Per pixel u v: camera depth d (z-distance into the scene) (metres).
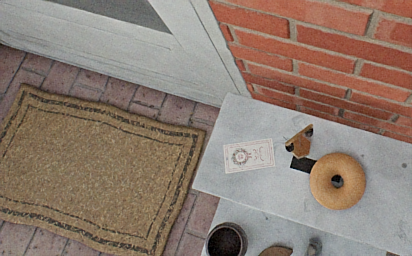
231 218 0.878
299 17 0.502
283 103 0.937
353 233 0.626
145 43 0.844
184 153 1.174
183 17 0.628
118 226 1.113
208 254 0.775
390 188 0.647
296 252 0.850
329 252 0.847
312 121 0.689
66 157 1.186
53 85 1.273
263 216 0.877
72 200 1.143
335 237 0.857
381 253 0.843
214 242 0.831
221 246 0.839
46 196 1.148
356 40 0.515
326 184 0.615
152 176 1.158
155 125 1.205
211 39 0.677
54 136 1.209
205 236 1.105
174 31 0.703
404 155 0.663
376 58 0.548
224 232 0.844
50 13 0.857
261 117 0.695
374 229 0.627
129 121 1.212
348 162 0.623
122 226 1.113
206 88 1.082
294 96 0.854
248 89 0.926
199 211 1.126
